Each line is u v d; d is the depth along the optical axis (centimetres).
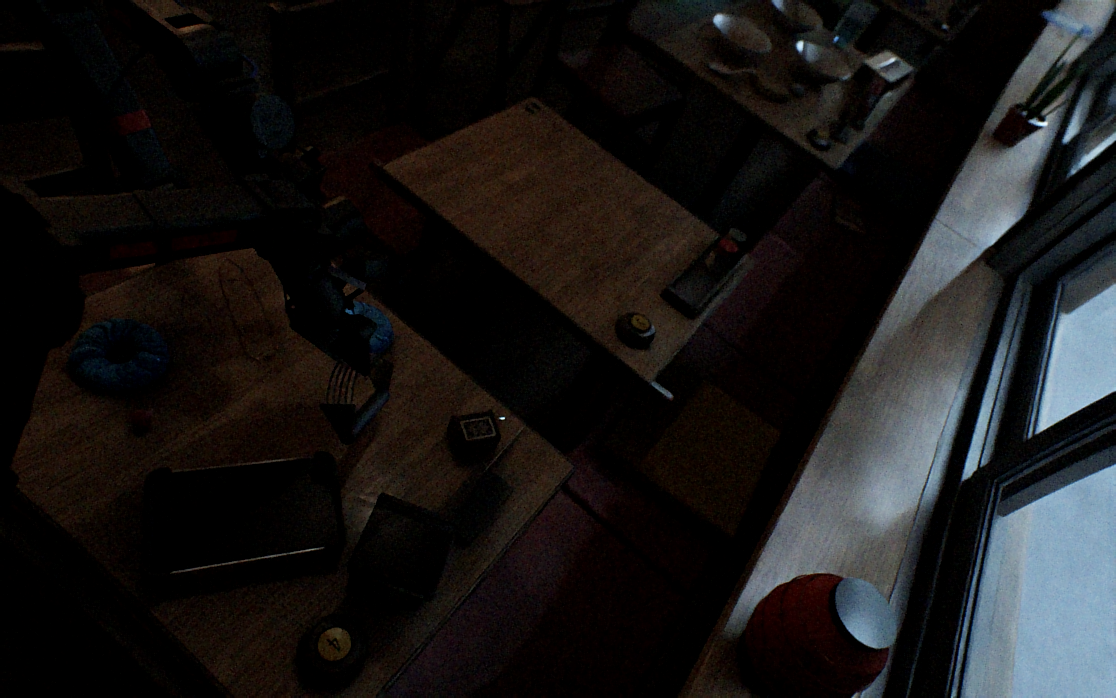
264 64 262.7
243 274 114.3
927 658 82.7
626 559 136.9
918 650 83.0
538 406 207.7
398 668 86.2
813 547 90.9
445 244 178.2
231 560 84.2
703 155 332.3
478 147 157.0
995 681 87.8
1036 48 271.4
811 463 100.1
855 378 115.4
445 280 226.5
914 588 92.3
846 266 230.7
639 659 125.6
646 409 155.9
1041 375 119.7
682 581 138.2
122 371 94.9
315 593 88.3
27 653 135.2
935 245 153.1
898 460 106.6
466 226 139.6
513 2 189.4
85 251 59.8
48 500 85.2
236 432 97.6
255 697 79.6
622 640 126.7
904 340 126.9
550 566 130.6
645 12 298.0
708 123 353.5
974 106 353.4
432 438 107.3
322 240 80.0
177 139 224.7
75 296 60.2
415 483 101.8
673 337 140.2
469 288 216.7
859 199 262.6
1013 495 98.6
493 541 100.4
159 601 82.2
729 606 82.3
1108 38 253.6
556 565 131.2
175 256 67.3
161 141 222.0
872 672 66.4
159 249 65.4
